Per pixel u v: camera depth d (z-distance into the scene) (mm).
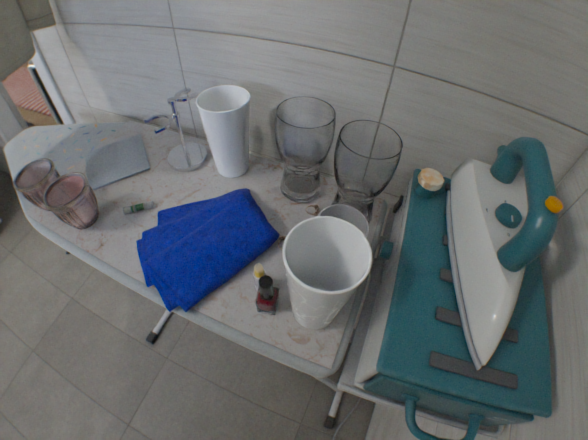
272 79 495
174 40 500
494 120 396
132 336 1166
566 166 390
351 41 398
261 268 370
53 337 1116
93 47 578
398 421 748
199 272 398
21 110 2264
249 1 403
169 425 967
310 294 267
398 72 406
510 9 287
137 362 1101
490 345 254
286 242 288
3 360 1013
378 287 460
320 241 336
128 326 1191
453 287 328
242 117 449
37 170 457
